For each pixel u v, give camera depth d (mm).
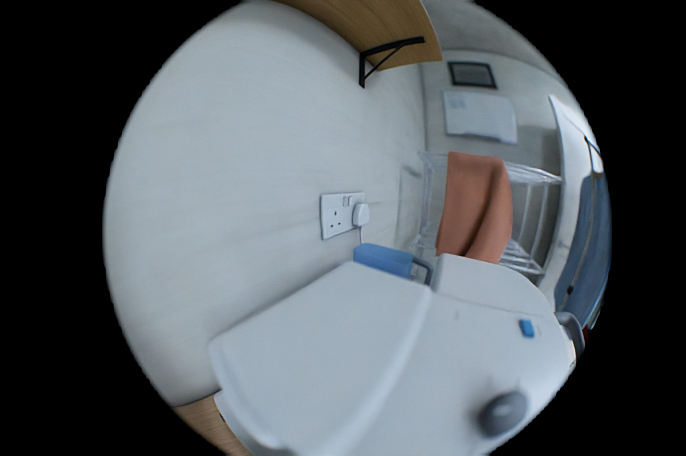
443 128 884
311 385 58
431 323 118
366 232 437
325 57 170
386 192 506
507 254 807
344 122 271
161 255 68
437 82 749
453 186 492
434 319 122
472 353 76
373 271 190
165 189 66
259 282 190
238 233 156
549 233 529
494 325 94
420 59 224
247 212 163
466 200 458
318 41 138
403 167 619
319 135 231
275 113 154
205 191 110
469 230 485
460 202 478
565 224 324
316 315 116
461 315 120
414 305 128
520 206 680
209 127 90
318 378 63
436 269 278
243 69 84
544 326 57
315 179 249
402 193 657
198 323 103
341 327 106
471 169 423
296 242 242
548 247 544
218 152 111
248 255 172
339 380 63
